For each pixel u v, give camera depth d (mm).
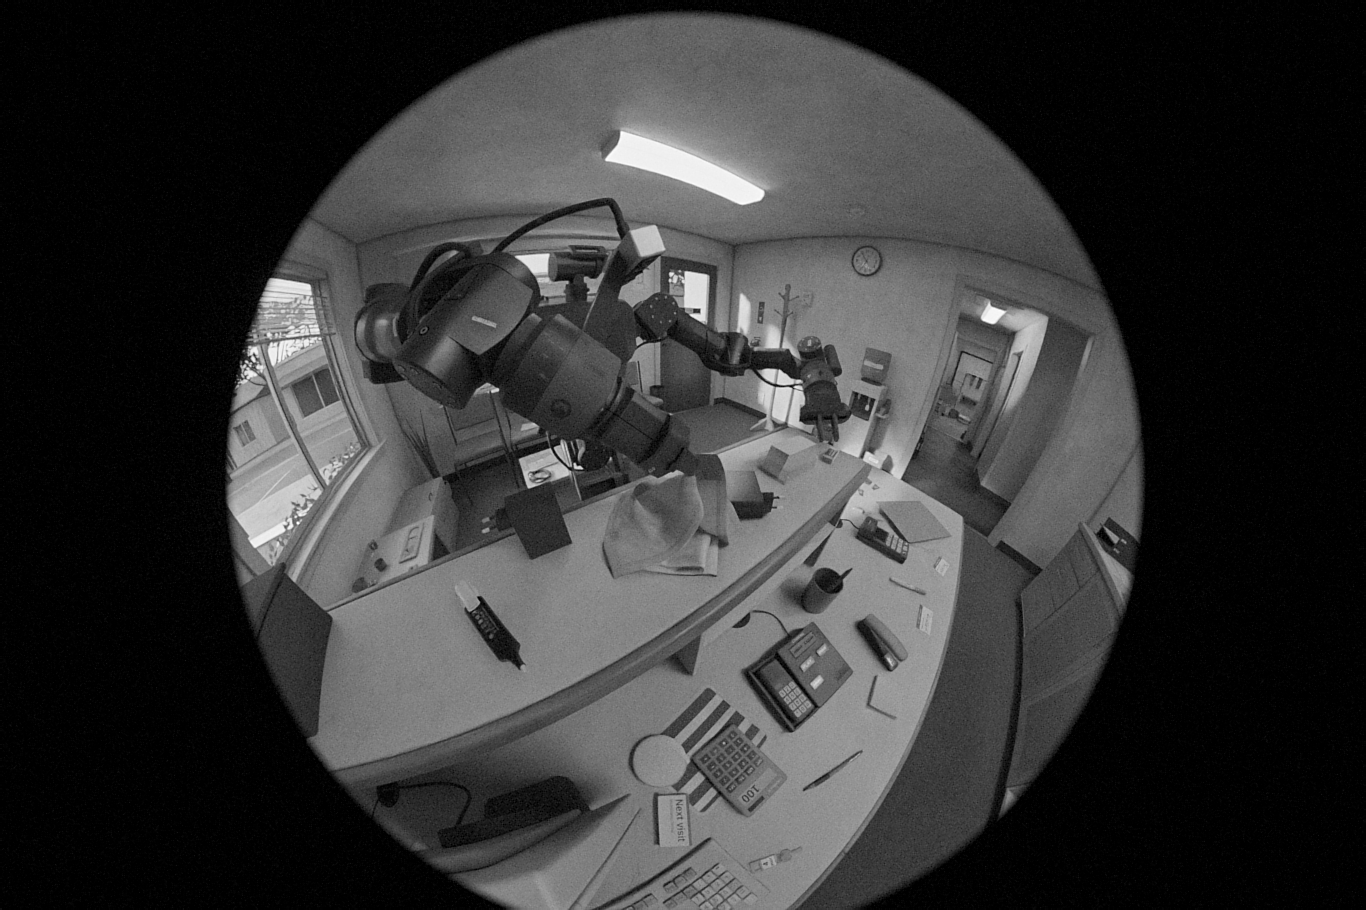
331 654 101
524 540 254
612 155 805
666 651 214
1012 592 1056
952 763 423
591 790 244
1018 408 1581
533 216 1461
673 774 273
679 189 1351
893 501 888
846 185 925
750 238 2423
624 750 312
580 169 956
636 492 339
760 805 220
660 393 3080
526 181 939
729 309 3325
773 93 372
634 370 2822
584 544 304
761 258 2598
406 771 66
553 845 63
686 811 221
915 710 309
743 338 723
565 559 282
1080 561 464
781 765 285
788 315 2482
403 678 126
